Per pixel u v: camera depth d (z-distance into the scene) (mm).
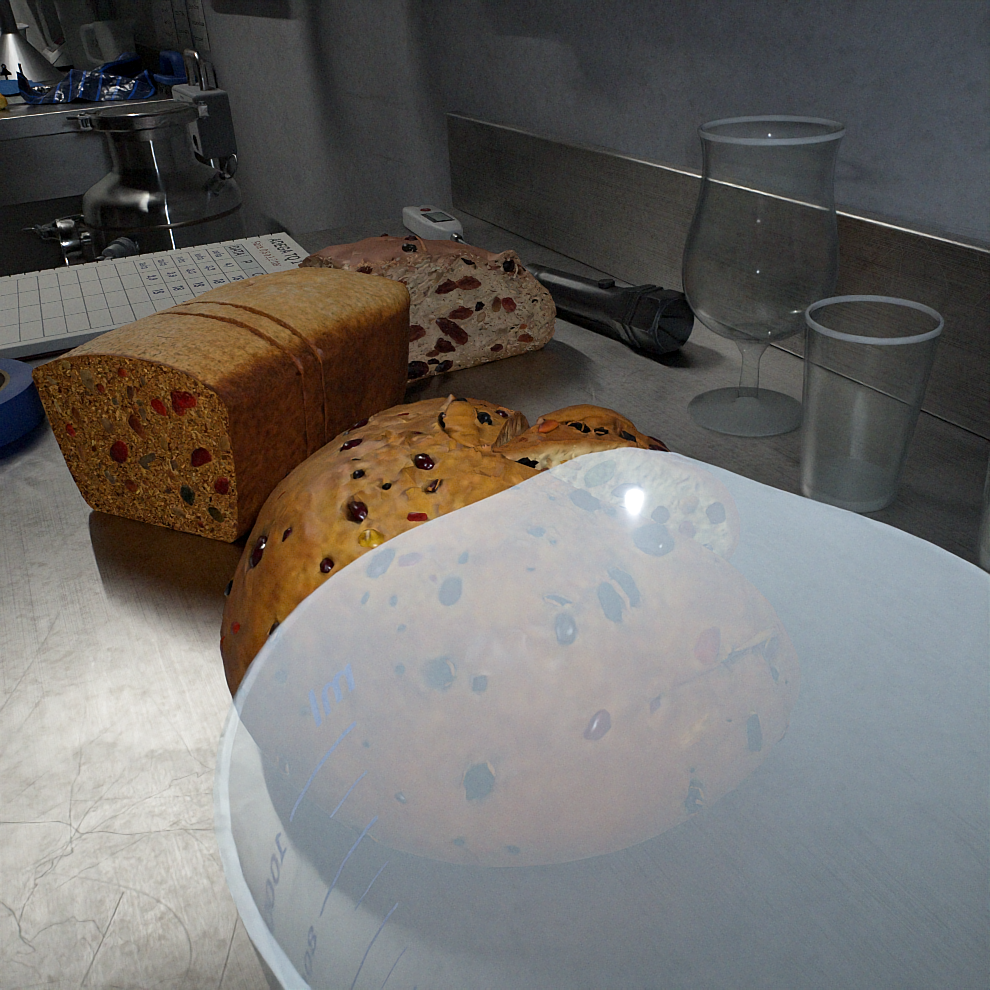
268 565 320
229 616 338
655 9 692
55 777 337
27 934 282
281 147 1655
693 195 686
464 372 643
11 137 1817
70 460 492
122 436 465
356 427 374
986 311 500
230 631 331
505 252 627
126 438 464
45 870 302
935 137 517
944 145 513
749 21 614
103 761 343
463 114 985
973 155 500
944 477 489
